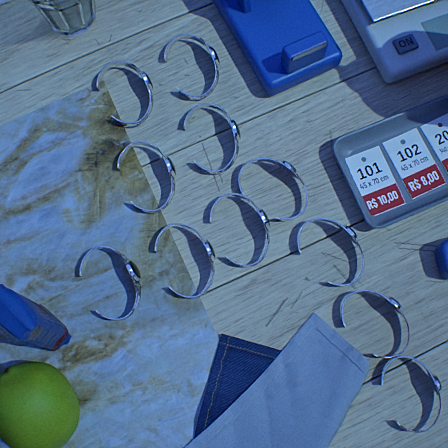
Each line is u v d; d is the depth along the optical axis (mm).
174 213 596
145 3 646
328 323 573
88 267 583
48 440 500
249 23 611
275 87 601
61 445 515
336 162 606
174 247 587
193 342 567
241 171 594
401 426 540
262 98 621
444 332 570
